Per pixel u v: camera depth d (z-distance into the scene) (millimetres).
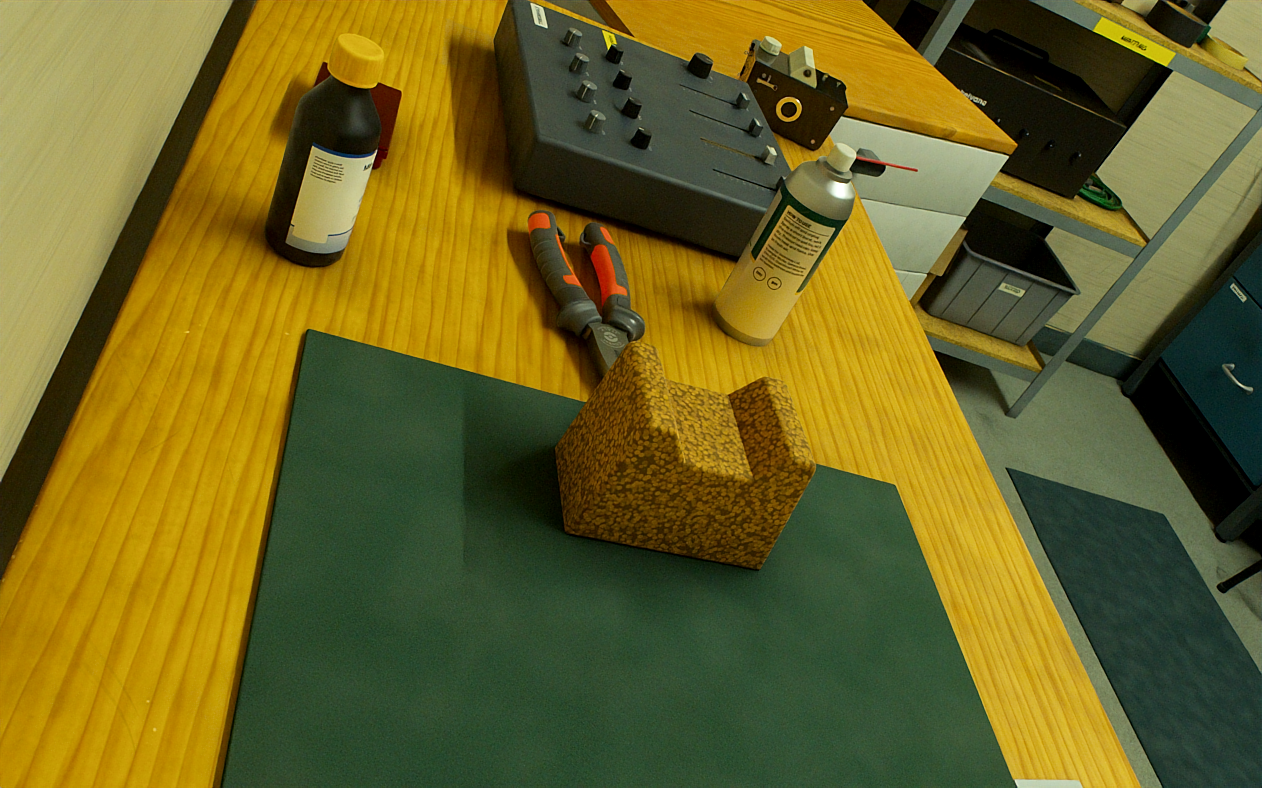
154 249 614
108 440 505
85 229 533
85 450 496
